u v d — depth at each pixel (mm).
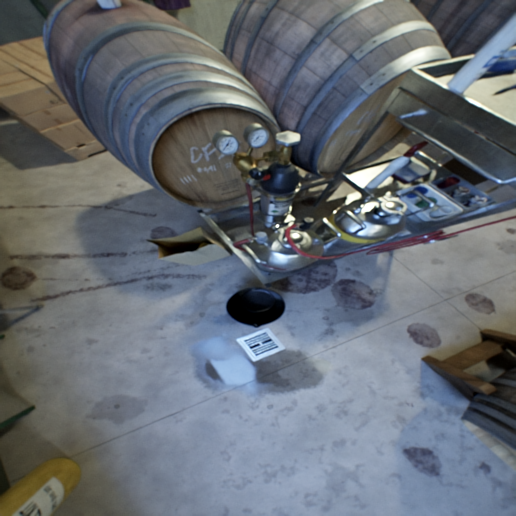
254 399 948
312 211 1121
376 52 479
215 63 417
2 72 1055
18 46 1142
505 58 409
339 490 838
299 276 1177
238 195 914
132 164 553
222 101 404
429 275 1201
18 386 942
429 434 916
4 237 1219
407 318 1105
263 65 618
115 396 938
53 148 1493
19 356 988
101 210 1307
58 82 523
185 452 870
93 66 403
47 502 710
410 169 776
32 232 1236
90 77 416
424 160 811
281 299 942
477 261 1244
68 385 949
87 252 1197
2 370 964
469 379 806
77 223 1267
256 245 498
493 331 1049
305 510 813
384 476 859
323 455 879
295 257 469
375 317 1102
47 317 1058
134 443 877
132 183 1394
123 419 907
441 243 1284
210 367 992
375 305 1127
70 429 889
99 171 1425
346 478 853
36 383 949
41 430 885
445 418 940
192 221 1295
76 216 1286
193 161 592
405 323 1095
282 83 610
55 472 791
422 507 826
